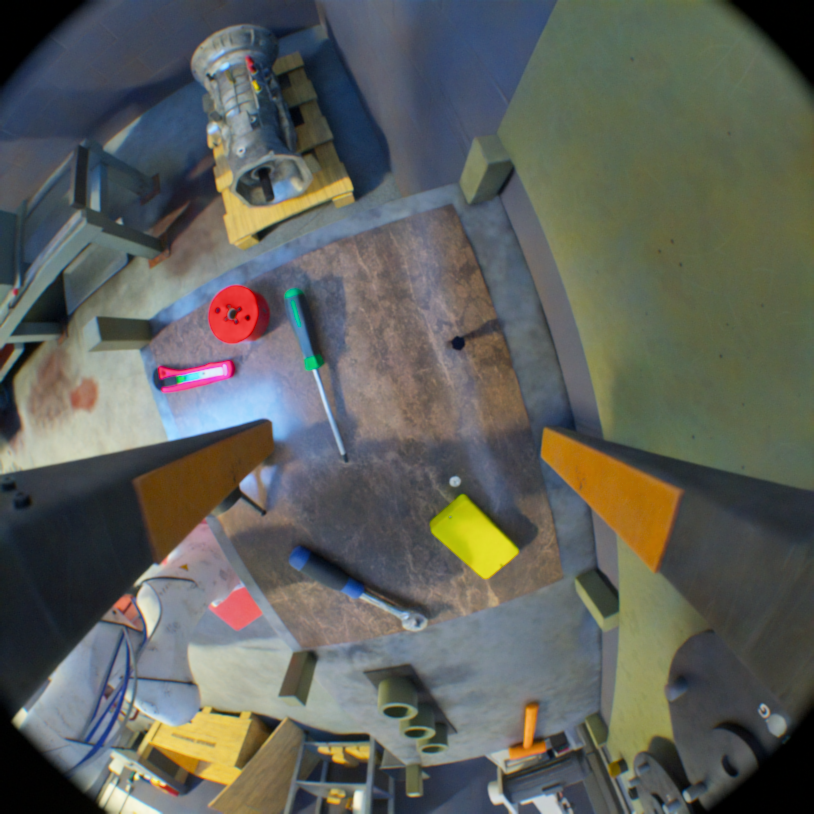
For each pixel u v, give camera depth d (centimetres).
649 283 19.4
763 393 11.7
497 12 17.3
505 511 48.8
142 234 109.5
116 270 123.1
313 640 52.7
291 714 171.2
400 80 54.9
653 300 19.7
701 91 7.0
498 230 43.2
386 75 61.9
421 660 53.8
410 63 44.4
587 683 57.1
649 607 29.4
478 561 46.7
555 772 62.7
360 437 47.0
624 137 14.5
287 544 49.5
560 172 23.6
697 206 12.1
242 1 68.6
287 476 47.8
